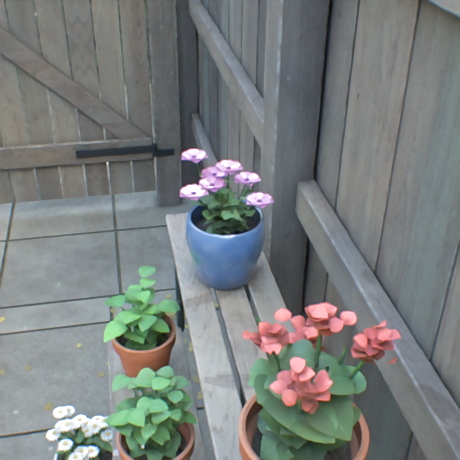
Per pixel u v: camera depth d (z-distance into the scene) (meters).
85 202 3.035
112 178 2.914
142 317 1.151
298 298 1.454
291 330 0.980
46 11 2.476
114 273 2.568
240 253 1.004
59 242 2.749
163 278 2.544
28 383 2.067
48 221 2.890
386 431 1.045
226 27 2.065
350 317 0.590
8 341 2.231
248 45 1.775
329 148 1.189
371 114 0.982
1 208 2.980
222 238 0.986
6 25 2.475
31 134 2.729
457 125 0.741
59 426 1.257
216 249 0.997
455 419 0.780
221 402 0.859
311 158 1.263
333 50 1.119
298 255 1.387
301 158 1.258
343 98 1.093
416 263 0.879
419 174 0.854
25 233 2.806
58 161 2.793
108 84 2.677
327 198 1.228
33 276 2.545
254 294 1.053
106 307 2.391
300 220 1.289
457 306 0.788
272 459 0.655
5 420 1.941
